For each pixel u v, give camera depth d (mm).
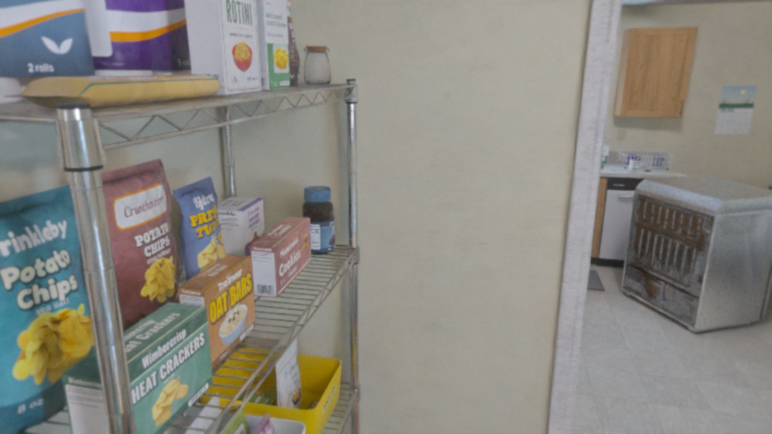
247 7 864
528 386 1468
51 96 581
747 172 5148
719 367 3436
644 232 4206
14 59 603
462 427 1545
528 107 1273
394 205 1408
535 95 1263
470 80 1284
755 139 5061
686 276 3862
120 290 879
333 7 1304
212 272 868
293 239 1165
